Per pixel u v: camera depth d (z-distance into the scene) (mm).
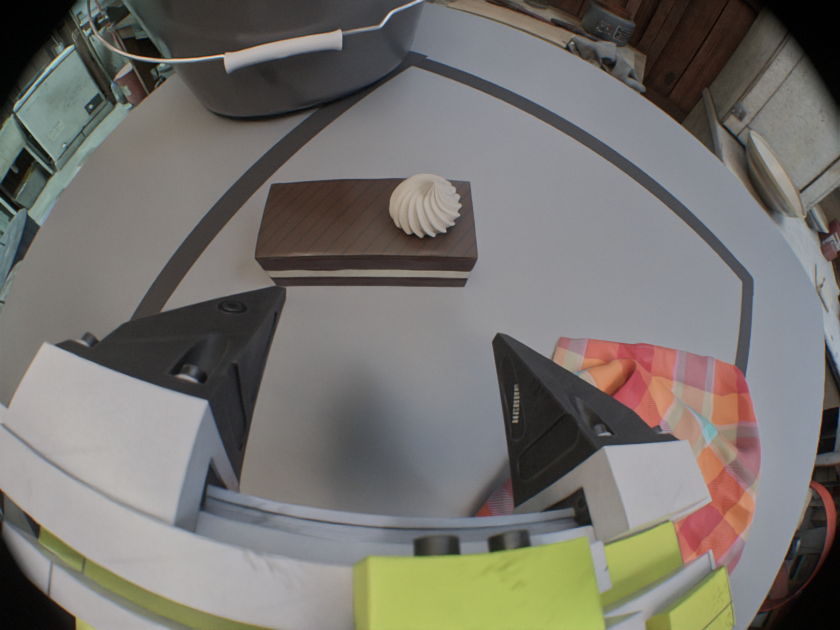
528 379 96
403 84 269
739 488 138
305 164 232
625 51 591
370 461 177
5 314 168
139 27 720
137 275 198
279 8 125
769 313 231
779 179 380
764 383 205
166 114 256
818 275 372
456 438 183
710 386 198
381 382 190
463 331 201
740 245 253
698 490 57
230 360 57
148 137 244
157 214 215
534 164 246
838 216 367
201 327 63
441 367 194
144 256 203
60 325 178
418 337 199
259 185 224
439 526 55
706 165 288
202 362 57
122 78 1200
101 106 1399
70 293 188
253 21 128
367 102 257
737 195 282
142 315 189
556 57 318
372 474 174
